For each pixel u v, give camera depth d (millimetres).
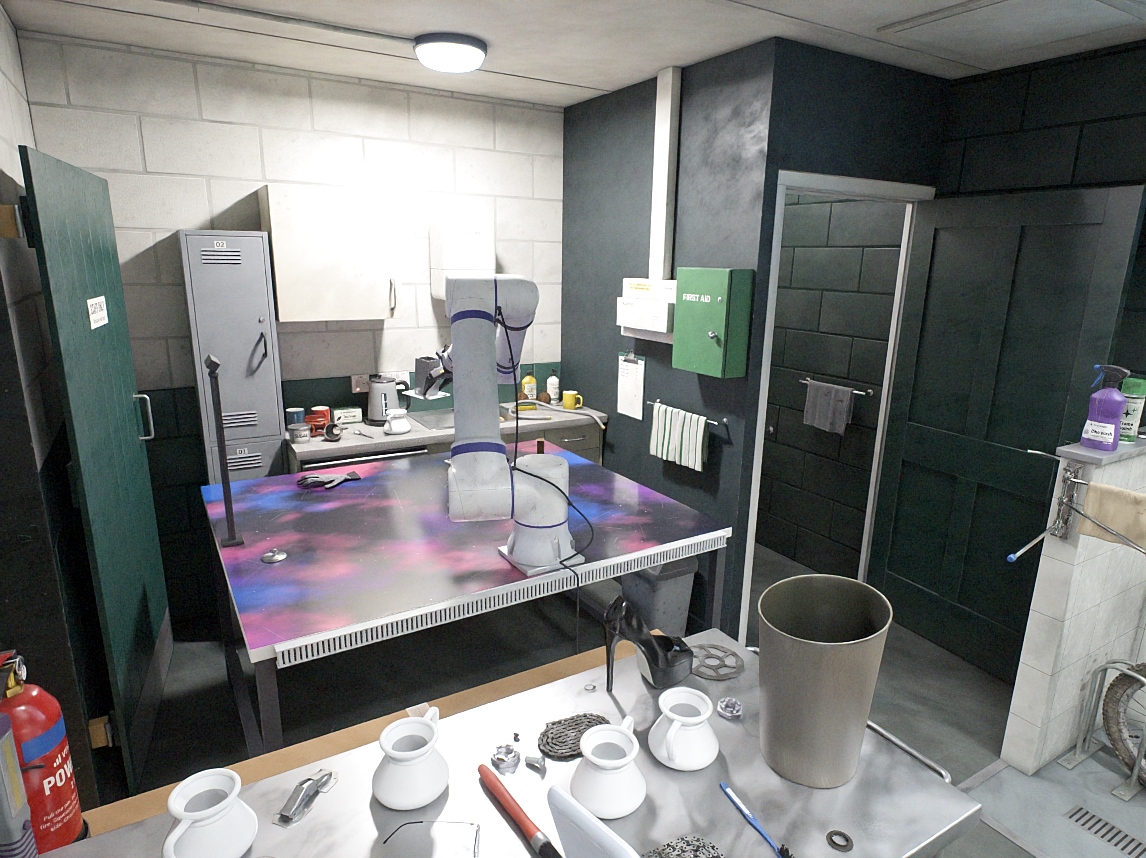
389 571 1942
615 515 2396
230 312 2850
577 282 3801
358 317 3120
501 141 3587
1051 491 2699
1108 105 2533
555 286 3940
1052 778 2397
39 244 1790
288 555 2032
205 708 2682
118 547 2267
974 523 3010
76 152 2717
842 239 3563
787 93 2549
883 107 2825
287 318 2968
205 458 3017
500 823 1085
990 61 2724
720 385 2917
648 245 3226
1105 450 2166
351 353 3436
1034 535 2787
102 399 2232
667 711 1204
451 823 1084
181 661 2984
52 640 1977
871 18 2269
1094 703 2488
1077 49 2553
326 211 2952
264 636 1603
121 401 2486
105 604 2061
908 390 3221
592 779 1101
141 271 2914
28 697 1061
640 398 3409
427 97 3349
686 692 1269
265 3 2237
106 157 2769
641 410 3414
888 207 3324
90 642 2387
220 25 2465
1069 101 2636
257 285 2879
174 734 2535
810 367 3832
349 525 2264
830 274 3651
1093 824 2202
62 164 2022
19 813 923
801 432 3940
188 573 3275
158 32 2558
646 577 3059
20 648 1941
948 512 3116
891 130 2880
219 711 2666
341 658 3029
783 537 4151
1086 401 2557
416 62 2876
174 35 2591
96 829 1207
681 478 3214
